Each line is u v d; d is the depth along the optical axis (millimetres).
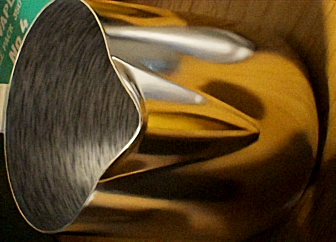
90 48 241
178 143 177
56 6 214
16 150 229
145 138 170
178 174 184
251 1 255
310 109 210
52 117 242
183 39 195
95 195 176
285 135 202
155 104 173
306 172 210
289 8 238
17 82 232
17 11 372
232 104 192
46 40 229
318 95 221
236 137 188
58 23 225
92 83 250
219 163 190
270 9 246
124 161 172
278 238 227
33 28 223
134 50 182
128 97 261
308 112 209
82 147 247
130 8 199
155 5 310
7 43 378
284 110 203
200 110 182
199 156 185
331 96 216
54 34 229
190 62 190
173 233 203
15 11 374
